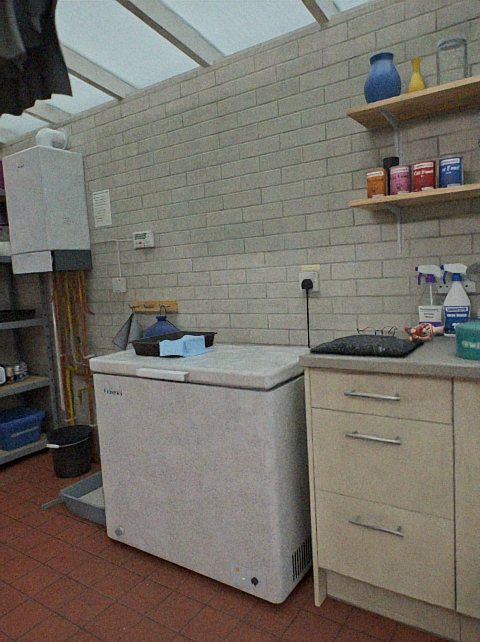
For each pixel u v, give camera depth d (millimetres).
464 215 1743
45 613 1684
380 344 1437
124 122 2663
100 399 2008
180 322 2596
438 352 1435
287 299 2203
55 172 2731
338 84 1953
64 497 2397
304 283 2075
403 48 1796
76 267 2859
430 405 1346
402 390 1386
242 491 1628
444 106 1685
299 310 2174
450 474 1336
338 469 1533
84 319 2978
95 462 3047
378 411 1435
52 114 2966
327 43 1959
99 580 1852
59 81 1259
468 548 1331
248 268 2305
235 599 1698
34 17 1161
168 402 1781
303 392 1728
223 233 2366
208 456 1698
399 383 1389
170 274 2598
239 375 1574
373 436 1453
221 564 1722
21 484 2791
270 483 1562
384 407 1423
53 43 1266
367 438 1418
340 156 1982
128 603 1711
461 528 1336
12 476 2917
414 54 1777
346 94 1939
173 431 1784
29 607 1721
